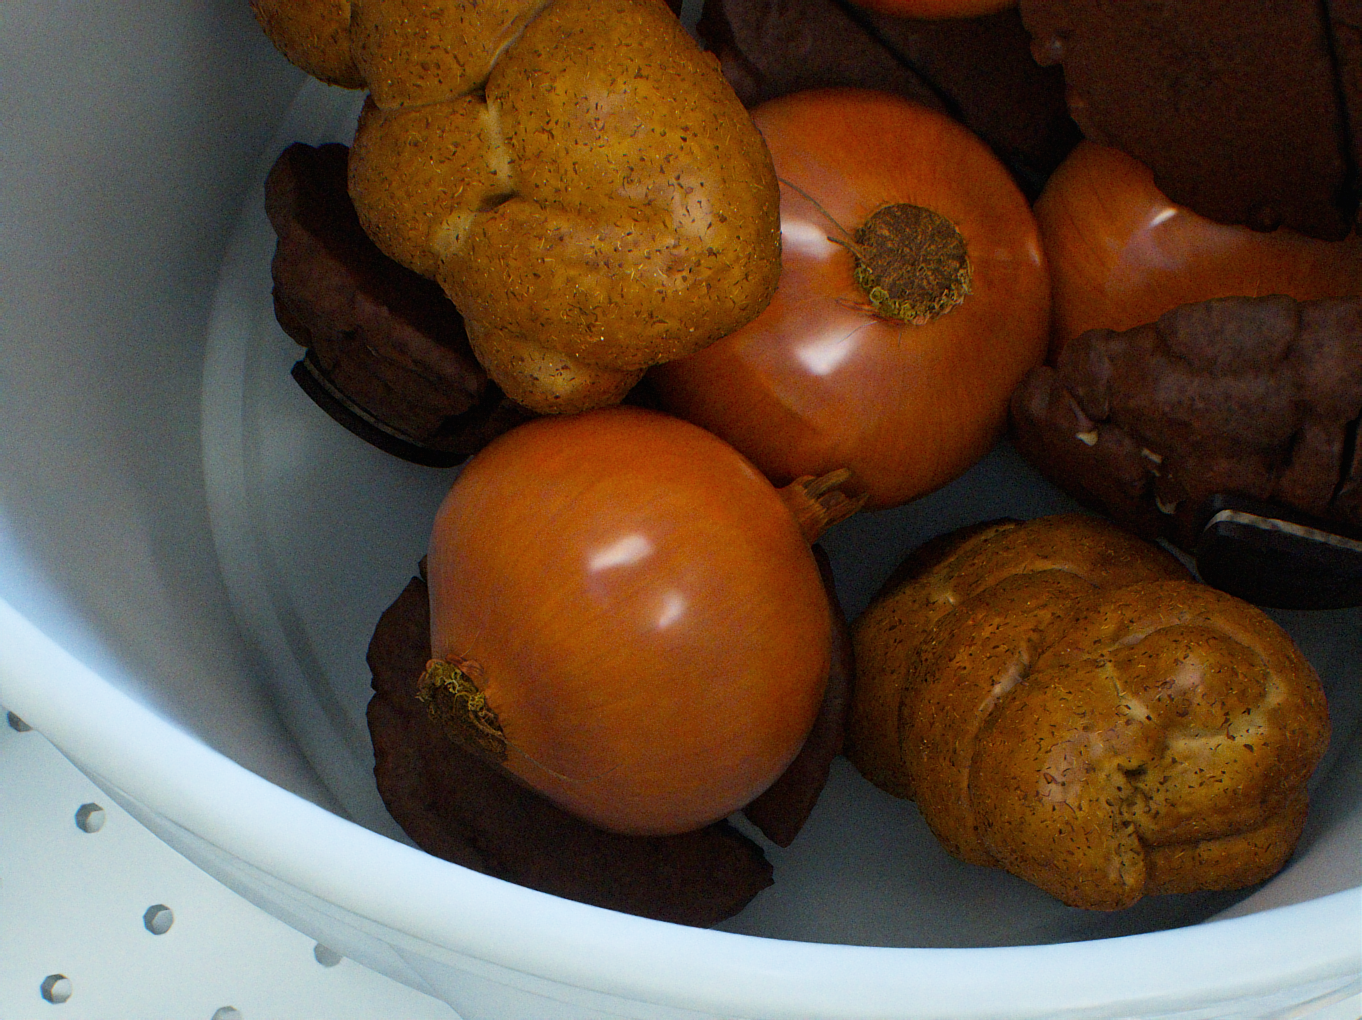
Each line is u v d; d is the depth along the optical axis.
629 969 0.344
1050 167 0.702
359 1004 0.712
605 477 0.596
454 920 0.344
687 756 0.600
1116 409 0.616
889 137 0.637
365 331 0.633
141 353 0.660
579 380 0.599
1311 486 0.611
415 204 0.597
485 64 0.590
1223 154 0.631
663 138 0.580
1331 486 0.611
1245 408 0.604
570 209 0.585
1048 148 0.700
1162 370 0.610
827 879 0.708
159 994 0.712
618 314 0.586
